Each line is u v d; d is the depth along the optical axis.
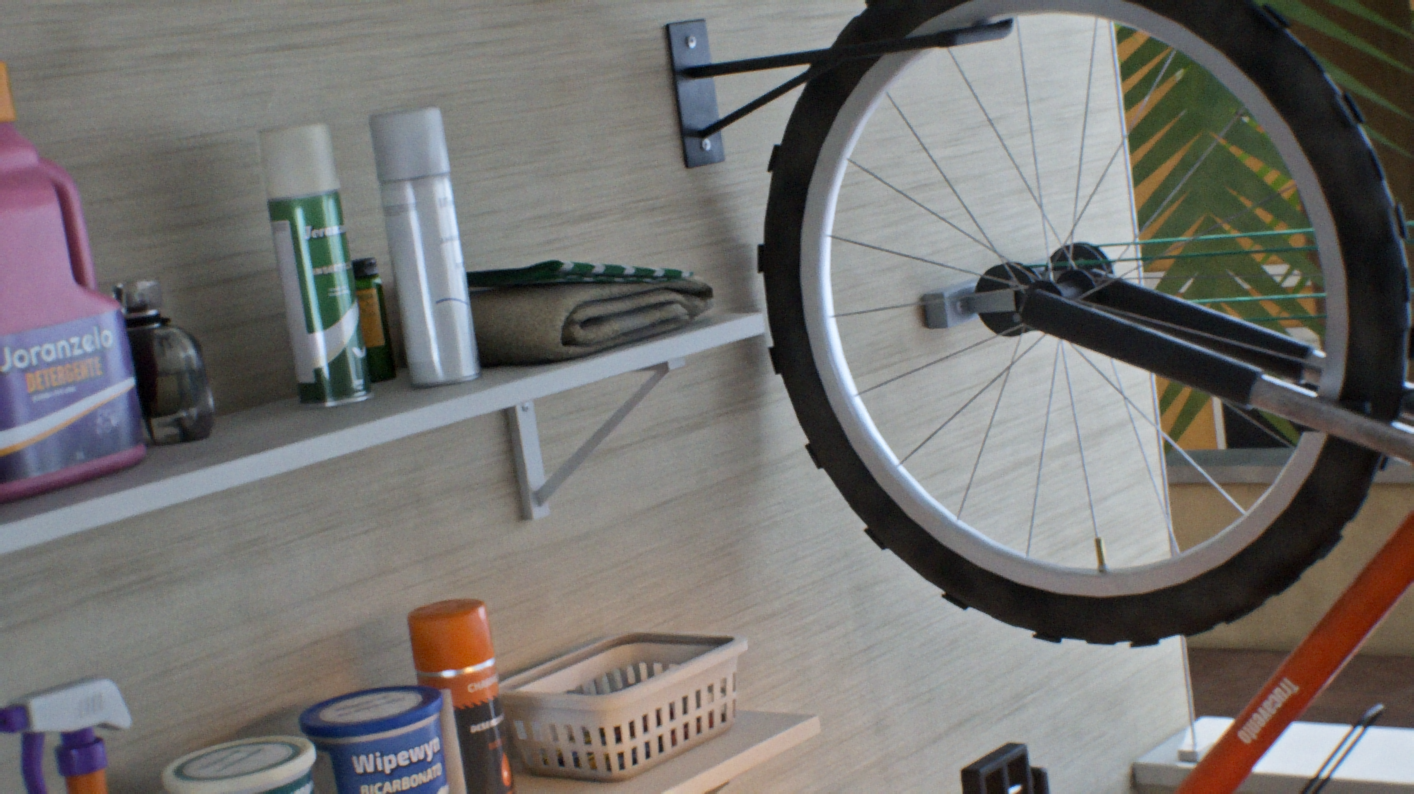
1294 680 2.189
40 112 1.819
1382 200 2.062
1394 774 2.867
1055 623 2.332
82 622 1.838
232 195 1.959
